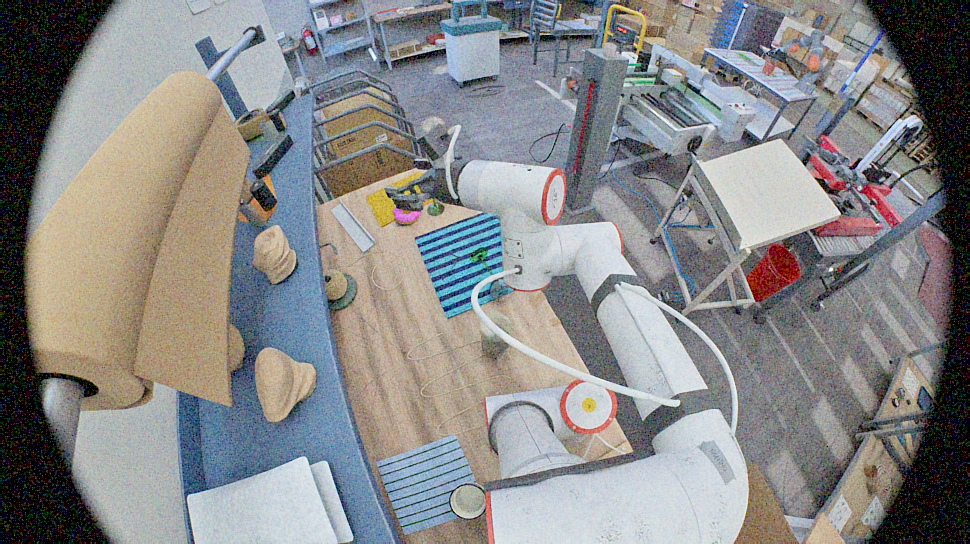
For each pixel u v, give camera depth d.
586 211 2.312
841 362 1.507
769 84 2.311
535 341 0.861
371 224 1.105
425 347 0.858
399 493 0.644
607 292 0.366
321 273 0.437
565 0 4.446
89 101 0.214
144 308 0.131
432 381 0.805
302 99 0.770
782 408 1.417
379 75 2.505
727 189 1.326
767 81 2.363
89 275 0.094
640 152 2.746
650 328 0.306
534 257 0.450
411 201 0.478
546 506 0.174
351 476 0.281
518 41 4.593
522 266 0.460
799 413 1.376
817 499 1.056
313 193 0.531
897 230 0.872
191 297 0.186
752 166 1.283
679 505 0.151
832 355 1.549
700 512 0.143
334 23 3.190
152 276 0.146
